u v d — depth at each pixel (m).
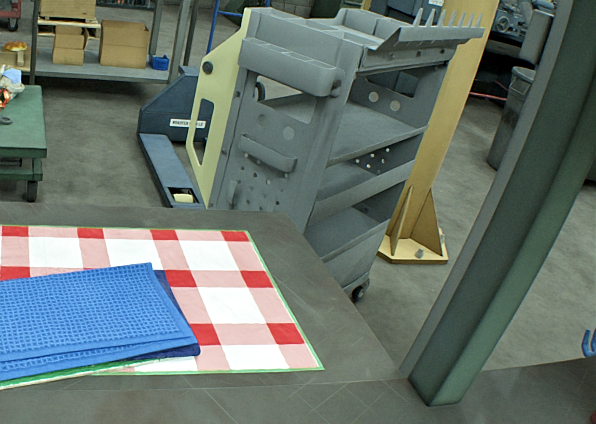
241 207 1.605
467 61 2.062
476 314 0.416
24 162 2.852
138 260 0.870
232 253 0.912
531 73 3.450
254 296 0.819
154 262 0.869
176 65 3.564
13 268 0.822
